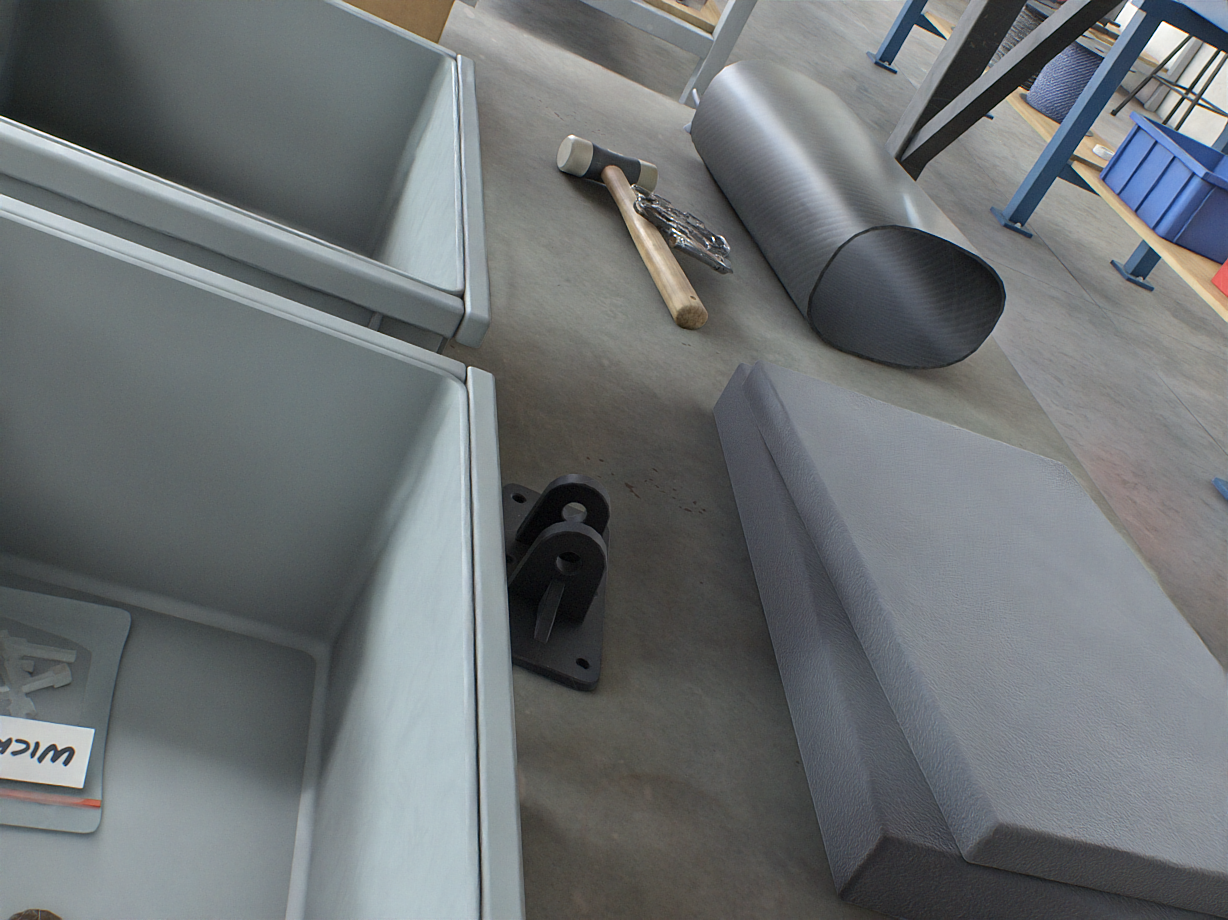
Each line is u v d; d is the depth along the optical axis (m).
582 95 1.703
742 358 1.260
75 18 0.951
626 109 1.743
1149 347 3.344
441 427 0.621
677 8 3.014
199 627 0.665
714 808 0.737
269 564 0.661
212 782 0.595
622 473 0.985
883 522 0.919
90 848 0.544
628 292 1.264
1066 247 3.831
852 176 1.401
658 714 0.780
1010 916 0.736
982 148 4.453
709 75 3.053
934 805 0.740
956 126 1.881
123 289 0.578
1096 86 3.548
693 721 0.790
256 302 0.593
